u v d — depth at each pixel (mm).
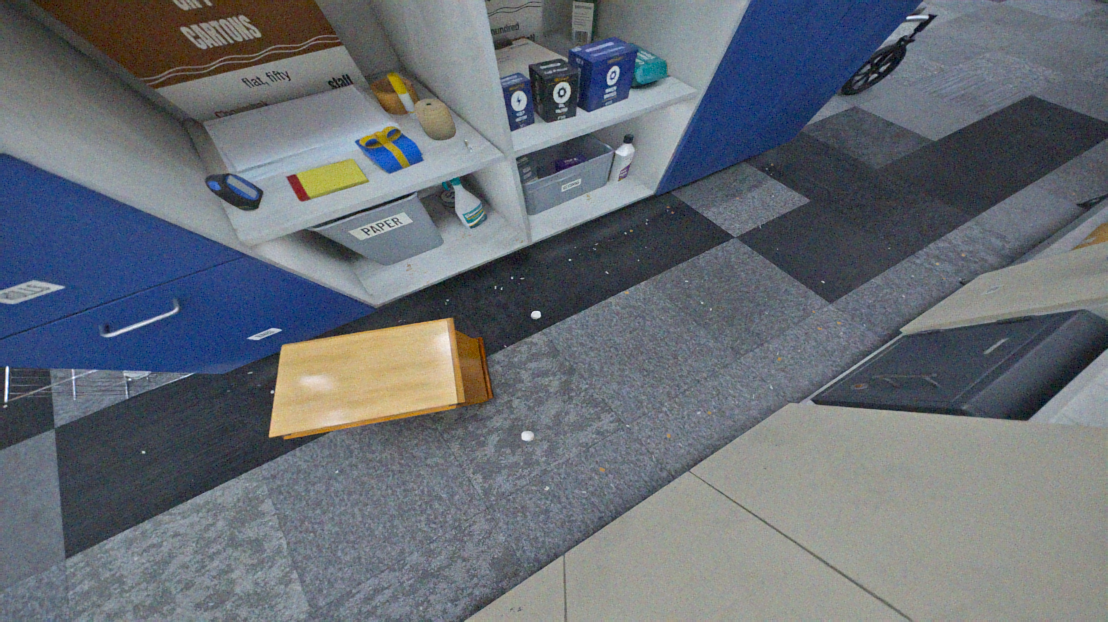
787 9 587
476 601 650
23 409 832
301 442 794
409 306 980
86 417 822
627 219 1153
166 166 485
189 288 508
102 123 428
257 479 755
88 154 365
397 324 951
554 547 693
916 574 278
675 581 409
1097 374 410
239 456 779
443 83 611
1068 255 747
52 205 332
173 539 699
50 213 337
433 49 538
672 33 674
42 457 777
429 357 607
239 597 653
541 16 735
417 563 679
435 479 755
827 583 309
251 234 507
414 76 731
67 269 395
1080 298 553
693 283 1021
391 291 886
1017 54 1735
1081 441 315
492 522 714
